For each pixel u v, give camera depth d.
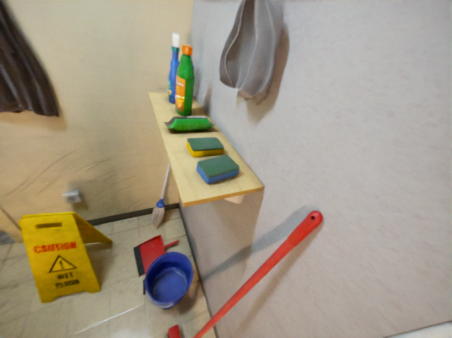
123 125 1.062
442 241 0.212
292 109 0.390
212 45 0.712
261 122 0.490
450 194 0.203
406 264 0.245
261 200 0.528
